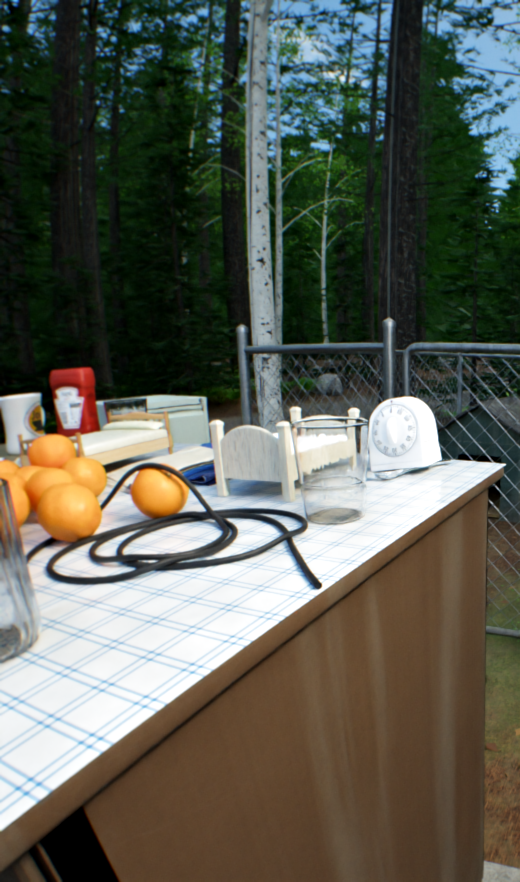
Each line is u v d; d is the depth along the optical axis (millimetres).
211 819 298
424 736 676
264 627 317
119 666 262
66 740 202
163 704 236
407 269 5858
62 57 6660
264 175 3671
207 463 685
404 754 614
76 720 215
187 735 278
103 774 202
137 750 221
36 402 903
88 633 291
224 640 298
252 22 3153
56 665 255
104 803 220
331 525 516
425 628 643
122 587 356
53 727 208
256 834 344
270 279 3999
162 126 7592
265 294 3989
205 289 10488
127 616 316
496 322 10866
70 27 6522
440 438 4015
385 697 548
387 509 577
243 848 330
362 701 497
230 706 314
